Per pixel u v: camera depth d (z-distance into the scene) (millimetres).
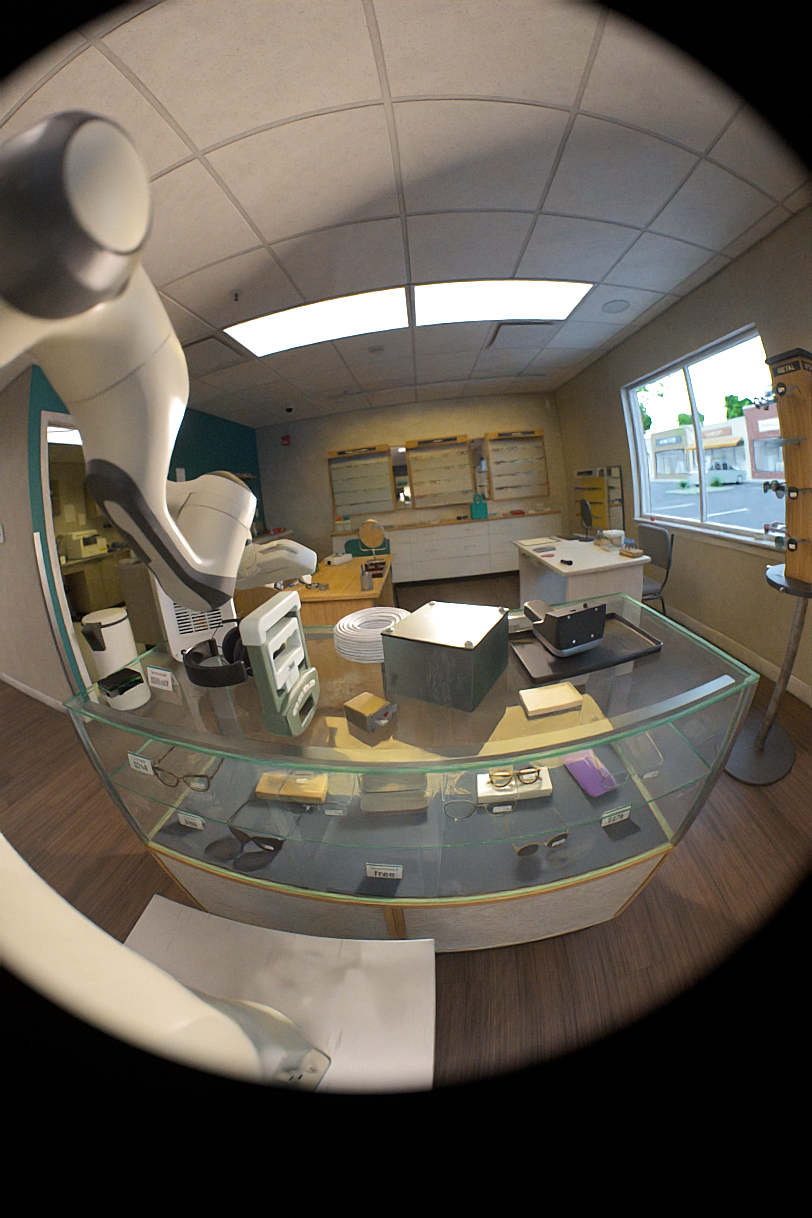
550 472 4355
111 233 75
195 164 628
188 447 3327
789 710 604
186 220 896
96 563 4186
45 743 1275
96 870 580
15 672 1797
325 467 4851
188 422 3332
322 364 2848
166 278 1230
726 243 667
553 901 332
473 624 491
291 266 1395
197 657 575
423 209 1046
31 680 1736
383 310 1992
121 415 209
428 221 1128
